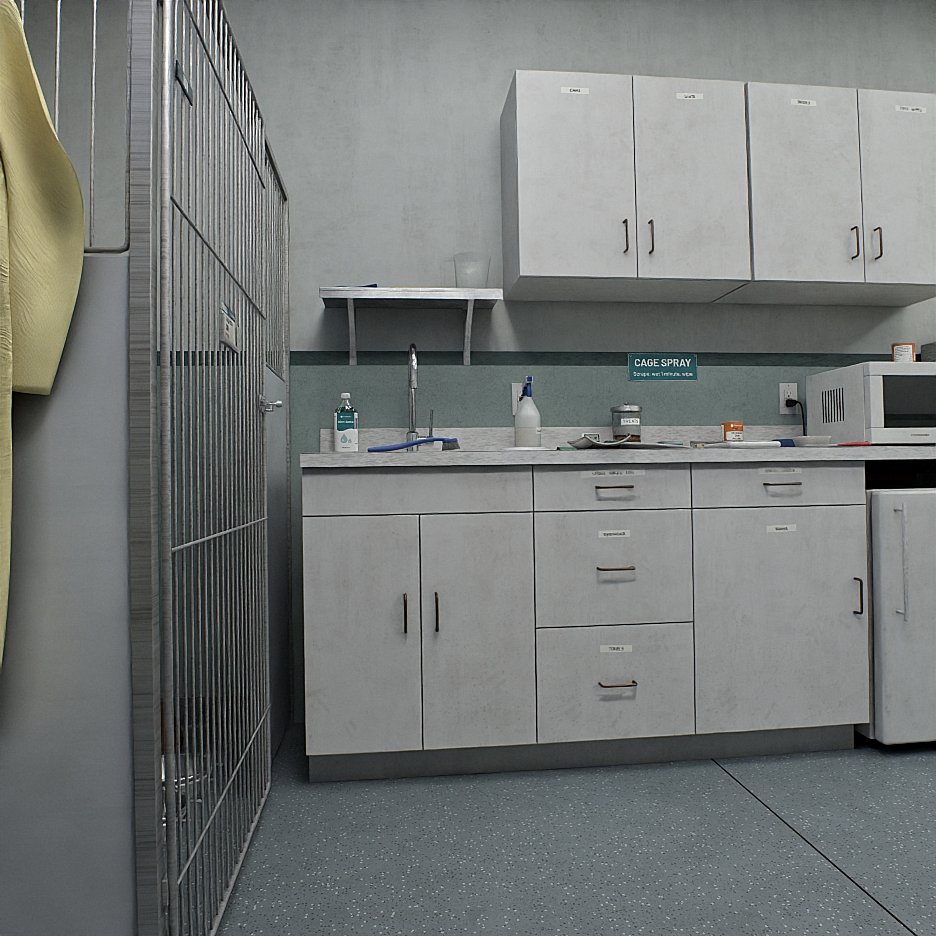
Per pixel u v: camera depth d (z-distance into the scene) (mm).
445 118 2587
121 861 1006
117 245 2461
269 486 2089
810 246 2377
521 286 2401
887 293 2541
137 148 1021
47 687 1001
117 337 1021
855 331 2732
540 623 1994
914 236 2417
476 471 1985
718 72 2698
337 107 2548
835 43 2750
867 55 2763
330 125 2544
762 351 2691
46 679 1001
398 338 2553
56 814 999
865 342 2735
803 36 2737
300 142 2532
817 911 1355
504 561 1988
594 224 2303
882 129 2414
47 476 1007
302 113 2535
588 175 2304
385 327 2549
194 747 1161
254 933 1321
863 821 1704
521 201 2280
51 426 1009
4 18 971
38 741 998
